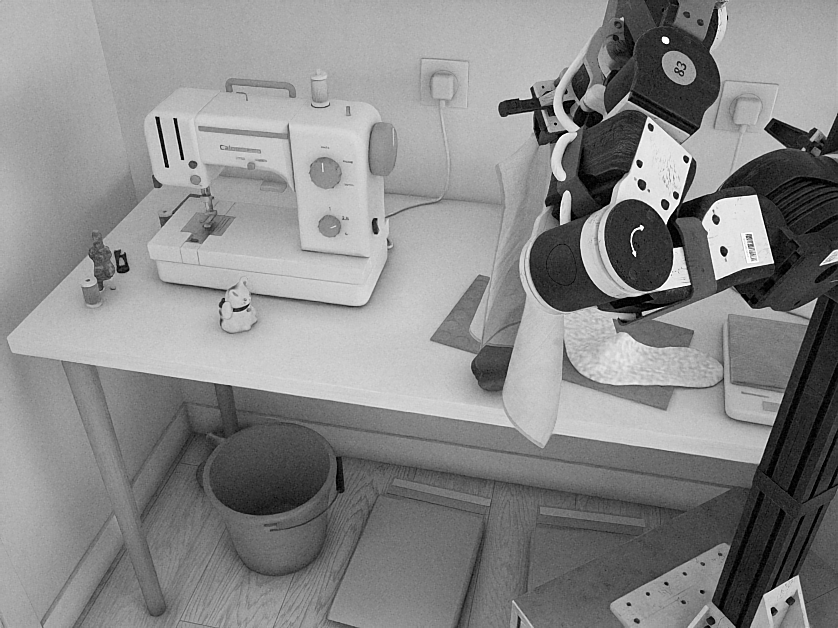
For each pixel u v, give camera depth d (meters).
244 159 1.201
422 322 1.258
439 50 1.416
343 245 1.246
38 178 1.416
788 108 1.349
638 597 1.182
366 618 1.664
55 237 1.483
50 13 1.393
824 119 1.347
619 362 1.155
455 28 1.388
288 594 1.743
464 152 1.518
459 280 1.348
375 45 1.435
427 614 1.663
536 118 0.770
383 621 1.657
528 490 1.969
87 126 1.536
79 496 1.667
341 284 1.258
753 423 1.083
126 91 1.594
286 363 1.182
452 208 1.536
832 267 0.643
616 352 1.158
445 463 1.995
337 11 1.414
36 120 1.392
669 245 0.514
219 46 1.498
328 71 1.482
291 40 1.463
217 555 1.822
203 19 1.475
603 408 1.106
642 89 0.535
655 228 0.509
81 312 1.281
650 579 1.217
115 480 1.456
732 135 1.395
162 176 1.245
